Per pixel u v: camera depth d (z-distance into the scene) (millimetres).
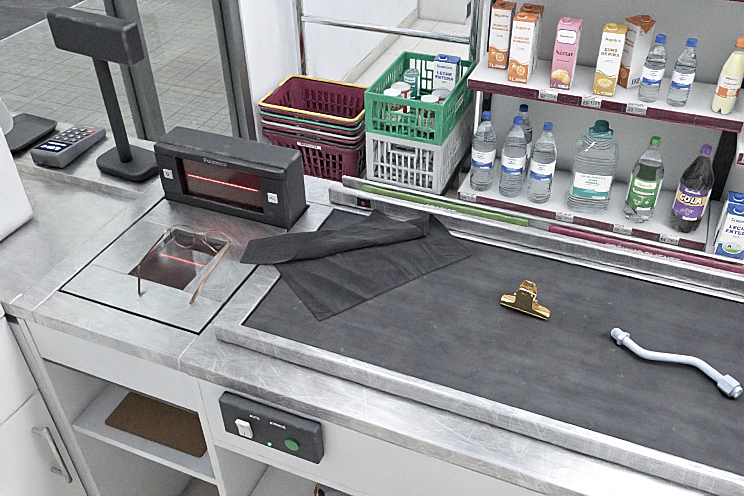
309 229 1398
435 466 1025
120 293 1261
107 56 1392
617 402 1053
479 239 1362
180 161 1429
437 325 1187
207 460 1362
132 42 1362
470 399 1013
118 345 1179
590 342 1149
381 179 2798
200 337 1170
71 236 1432
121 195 1542
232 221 1425
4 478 1355
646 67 2289
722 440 997
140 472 1709
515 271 1292
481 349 1142
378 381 1062
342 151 2917
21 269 1353
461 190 2773
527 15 2379
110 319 1208
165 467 1810
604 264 1296
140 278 1293
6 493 1369
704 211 2486
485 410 1005
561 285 1259
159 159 1434
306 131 2915
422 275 1286
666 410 1039
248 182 1388
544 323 1186
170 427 1420
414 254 1334
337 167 2997
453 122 2693
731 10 2306
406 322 1194
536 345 1147
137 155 1591
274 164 1345
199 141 1417
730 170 2608
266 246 1350
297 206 1420
